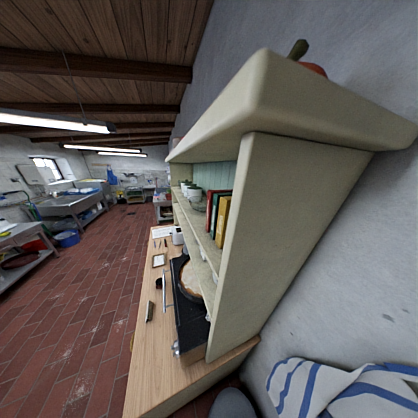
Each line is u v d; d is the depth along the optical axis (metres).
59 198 2.591
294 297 0.378
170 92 1.344
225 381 0.823
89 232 2.528
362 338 0.246
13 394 0.752
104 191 3.557
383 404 0.212
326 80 0.082
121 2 0.574
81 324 1.088
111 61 0.856
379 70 0.194
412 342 0.193
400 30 0.174
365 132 0.122
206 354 0.453
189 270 0.622
